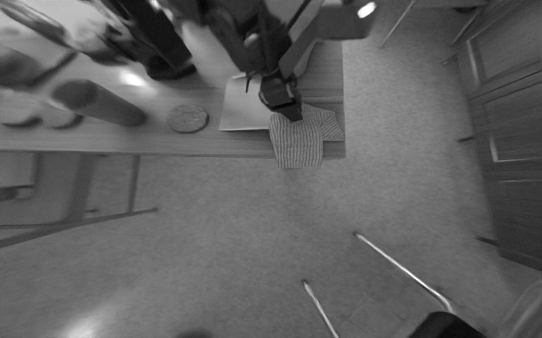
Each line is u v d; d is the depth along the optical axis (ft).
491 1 3.925
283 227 3.101
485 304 2.785
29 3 1.157
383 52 3.893
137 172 2.807
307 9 0.922
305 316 2.793
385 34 4.002
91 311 2.863
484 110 2.846
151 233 3.119
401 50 3.896
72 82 0.727
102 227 3.158
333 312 2.798
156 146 0.917
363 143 3.425
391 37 3.980
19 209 1.776
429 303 2.802
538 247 2.175
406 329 2.729
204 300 2.869
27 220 1.761
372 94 3.663
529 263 2.244
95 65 1.039
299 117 0.755
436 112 3.545
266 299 2.856
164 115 0.957
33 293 2.938
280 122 0.804
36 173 1.860
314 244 3.030
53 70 1.022
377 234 3.047
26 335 2.804
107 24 0.778
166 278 2.952
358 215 3.124
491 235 3.011
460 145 3.380
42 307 2.889
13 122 0.914
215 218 3.157
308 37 0.441
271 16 0.439
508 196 2.498
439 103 3.588
